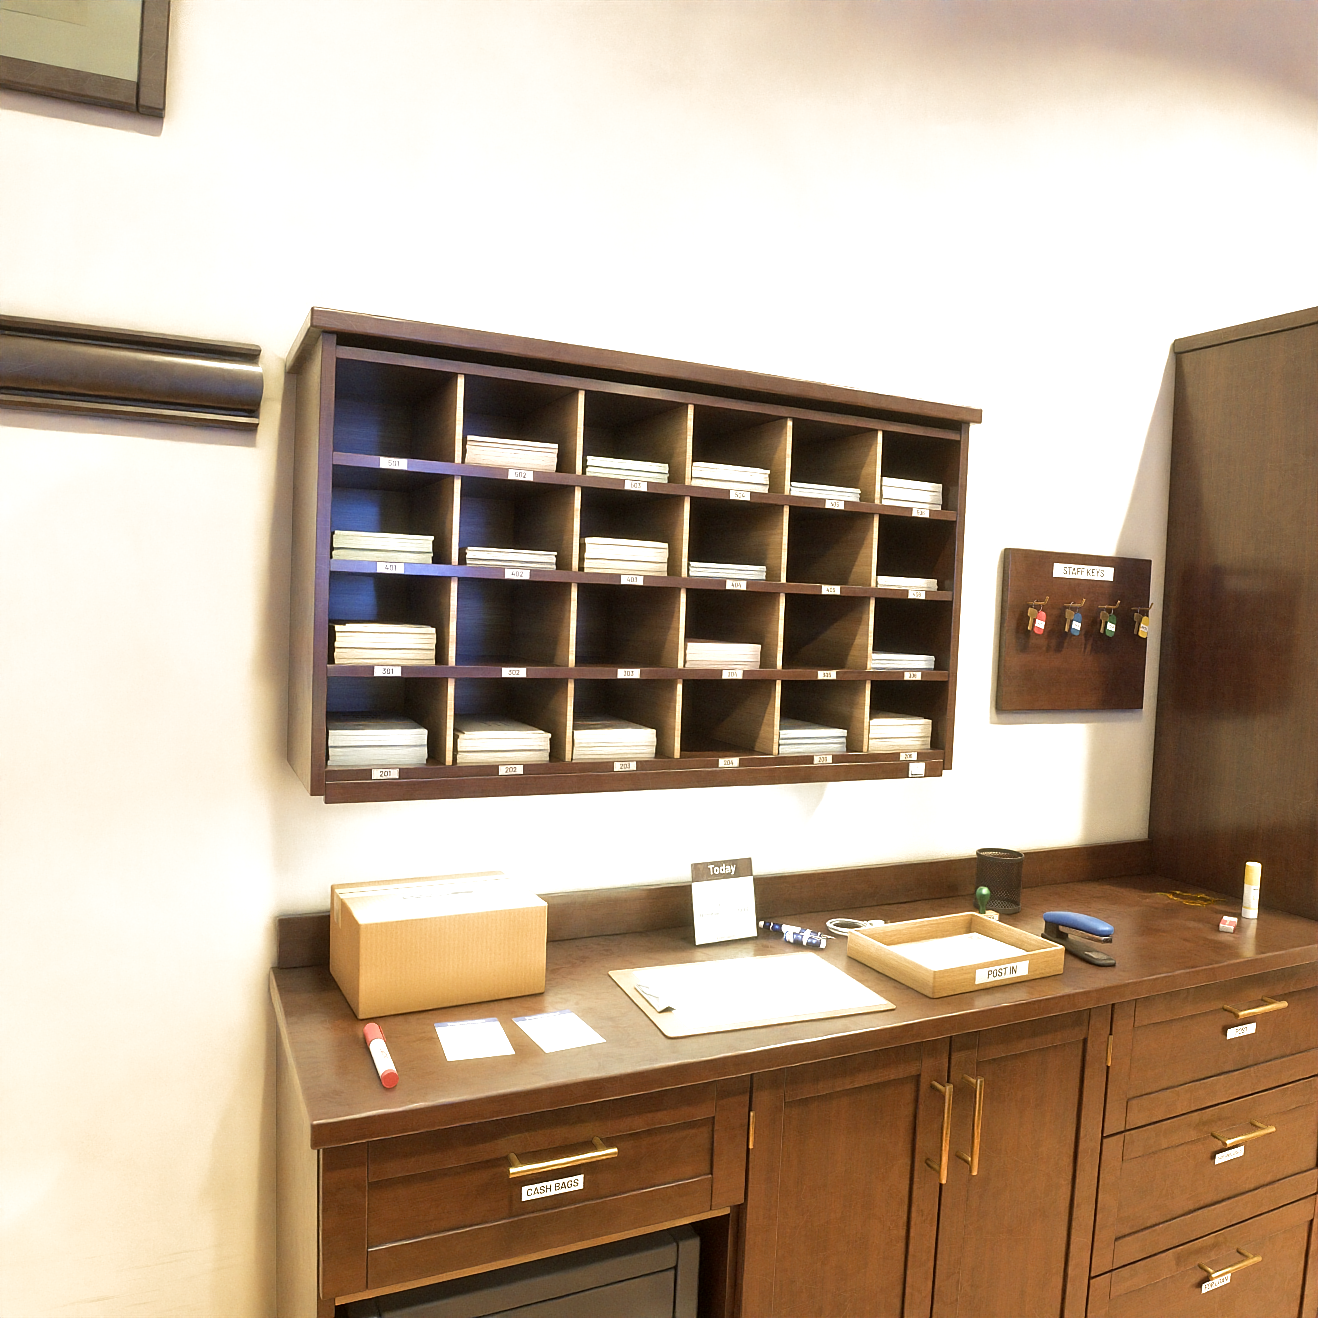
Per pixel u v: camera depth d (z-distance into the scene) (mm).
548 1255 1137
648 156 1563
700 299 1616
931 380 1819
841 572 1543
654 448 1428
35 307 1231
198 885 1354
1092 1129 1475
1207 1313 1636
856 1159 1297
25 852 1264
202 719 1344
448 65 1426
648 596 1439
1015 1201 1425
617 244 1551
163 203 1284
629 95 1544
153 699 1317
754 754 1427
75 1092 1303
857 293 1741
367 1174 1026
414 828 1474
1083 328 1969
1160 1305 1582
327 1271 1012
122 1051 1325
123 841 1312
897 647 1653
